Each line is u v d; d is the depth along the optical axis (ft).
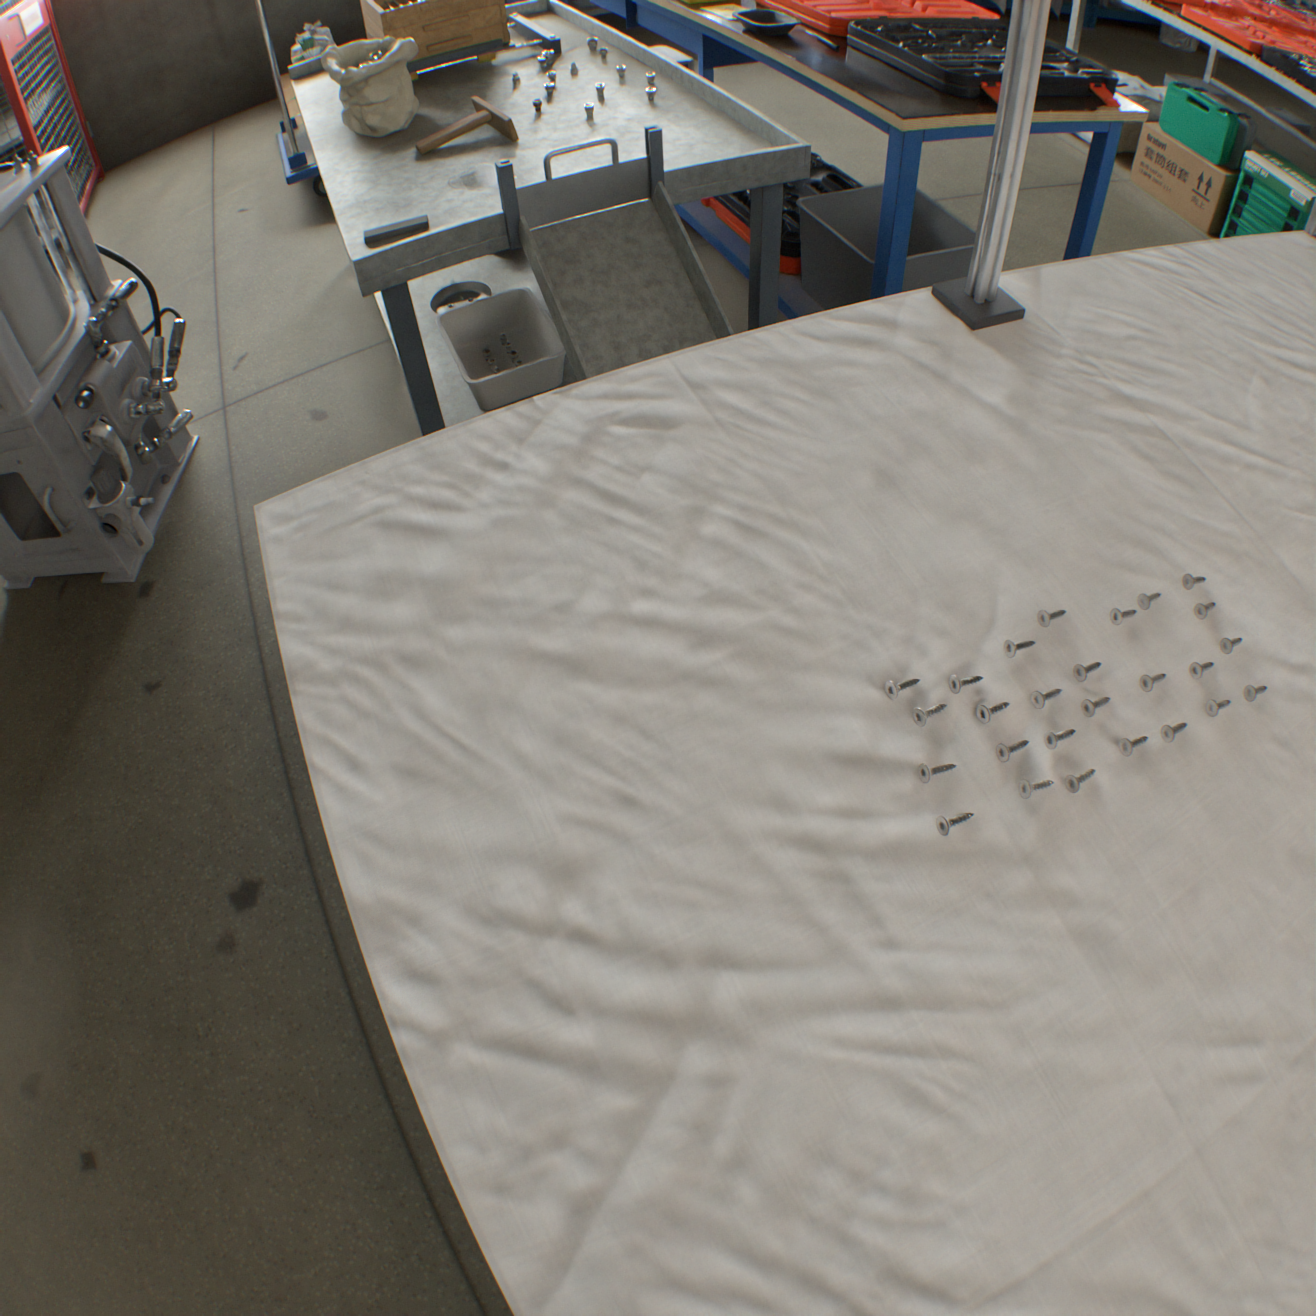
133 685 4.933
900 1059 1.263
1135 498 1.887
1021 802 1.493
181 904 4.158
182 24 9.005
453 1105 1.237
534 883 1.443
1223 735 1.543
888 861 1.446
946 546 1.810
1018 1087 1.221
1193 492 1.901
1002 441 1.985
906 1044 1.275
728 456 1.962
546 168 3.583
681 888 1.434
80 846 4.324
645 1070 1.270
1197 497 1.892
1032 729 1.571
